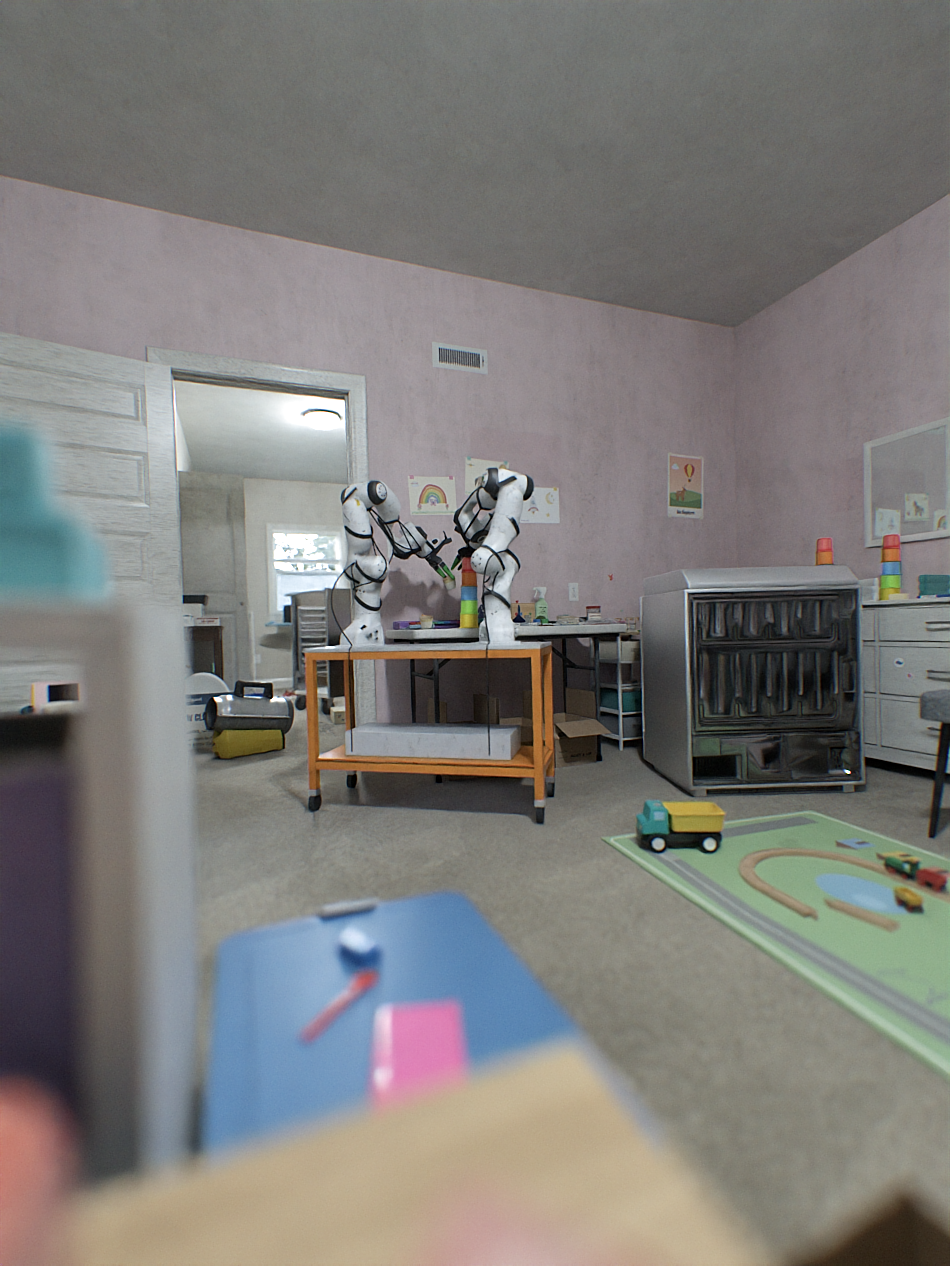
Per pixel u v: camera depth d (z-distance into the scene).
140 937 0.388
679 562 4.027
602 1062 0.634
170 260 2.910
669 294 3.725
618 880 1.728
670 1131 0.883
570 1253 0.174
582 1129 0.320
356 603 2.545
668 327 3.980
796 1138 0.869
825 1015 1.130
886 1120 0.898
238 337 3.020
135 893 0.386
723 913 1.510
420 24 2.045
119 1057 0.384
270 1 1.965
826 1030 1.090
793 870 1.758
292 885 1.753
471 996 0.744
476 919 0.945
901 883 1.662
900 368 3.162
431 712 3.090
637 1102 0.582
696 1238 0.264
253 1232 0.272
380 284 3.280
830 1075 0.984
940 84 2.348
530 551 3.621
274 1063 0.641
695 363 4.063
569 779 2.860
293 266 3.115
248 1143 0.548
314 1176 0.298
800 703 2.530
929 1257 0.406
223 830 2.260
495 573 2.392
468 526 2.691
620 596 3.858
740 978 1.248
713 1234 0.266
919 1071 0.992
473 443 3.483
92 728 0.377
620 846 1.973
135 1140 0.388
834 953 1.324
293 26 2.043
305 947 0.870
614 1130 0.319
